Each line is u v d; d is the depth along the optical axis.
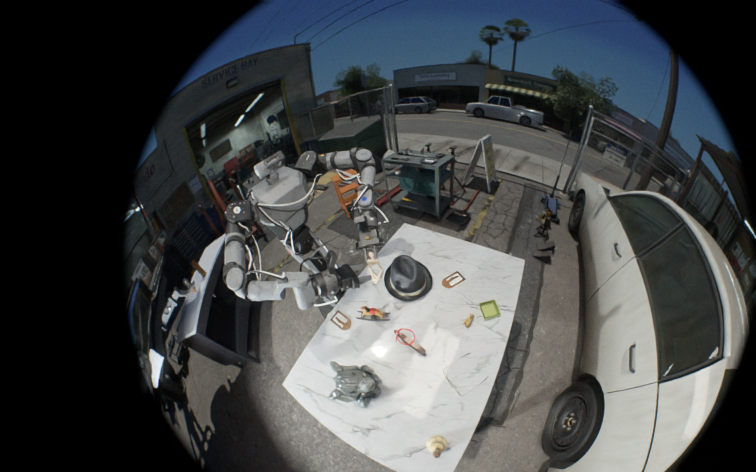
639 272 0.734
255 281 0.428
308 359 0.661
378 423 0.519
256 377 1.024
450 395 0.608
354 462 0.740
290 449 0.661
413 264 0.882
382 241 0.734
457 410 0.567
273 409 0.874
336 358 0.684
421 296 0.900
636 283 0.735
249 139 5.211
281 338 1.354
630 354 0.540
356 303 0.872
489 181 2.916
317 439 0.810
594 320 1.076
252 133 5.186
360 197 0.693
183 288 1.455
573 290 1.741
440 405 0.582
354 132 3.266
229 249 0.382
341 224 2.474
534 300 1.688
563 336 1.420
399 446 0.461
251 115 4.467
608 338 0.813
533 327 1.505
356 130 3.296
